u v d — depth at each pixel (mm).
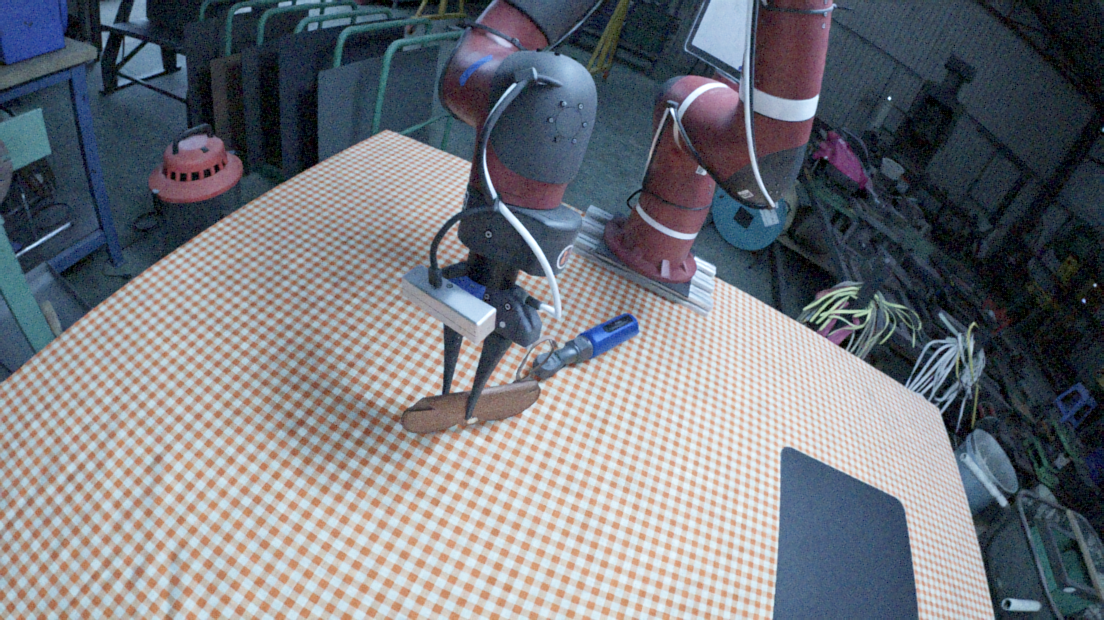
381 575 432
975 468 1154
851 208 2674
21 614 234
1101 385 3432
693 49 773
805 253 3130
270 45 1698
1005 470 1562
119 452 397
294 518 440
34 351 555
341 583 410
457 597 441
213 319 574
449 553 474
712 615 497
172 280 590
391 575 435
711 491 638
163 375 486
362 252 771
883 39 6660
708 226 3116
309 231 766
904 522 691
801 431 790
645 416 706
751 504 640
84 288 1252
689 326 905
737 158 603
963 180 7377
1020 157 6501
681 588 516
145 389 462
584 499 575
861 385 972
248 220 737
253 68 1674
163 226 1242
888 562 615
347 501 477
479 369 497
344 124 1821
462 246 864
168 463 418
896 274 1627
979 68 6050
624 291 918
